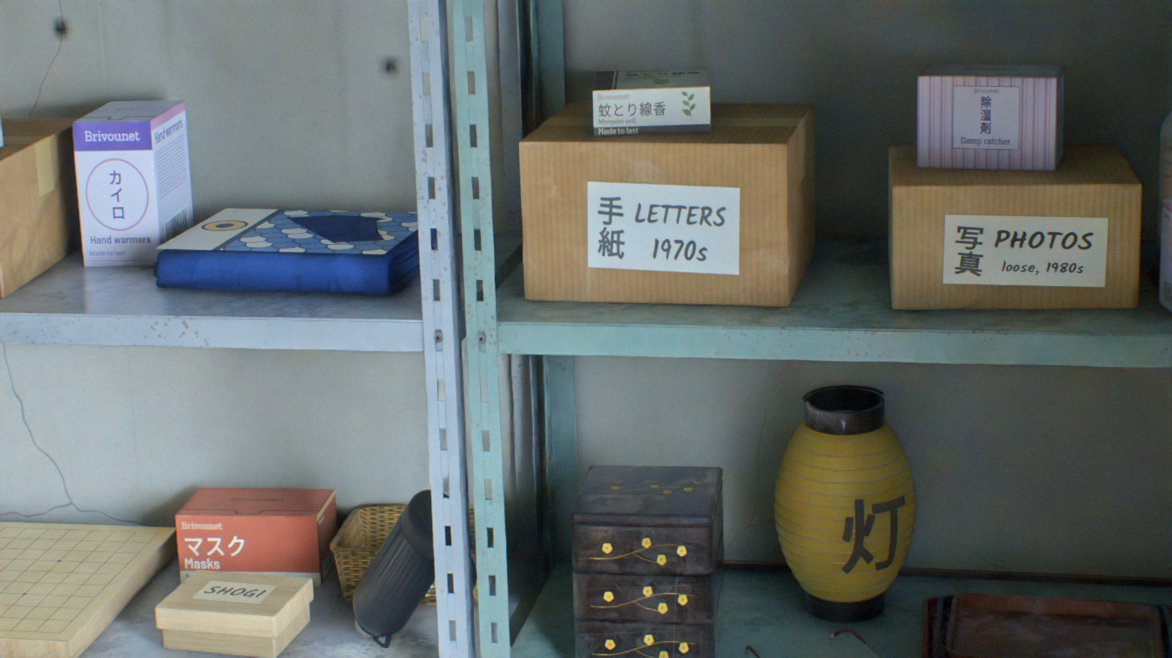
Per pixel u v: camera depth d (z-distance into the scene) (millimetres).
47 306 2378
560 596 2609
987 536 2609
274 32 2649
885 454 2448
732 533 2677
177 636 2496
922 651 2414
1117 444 2549
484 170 2203
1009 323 2157
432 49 2184
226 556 2677
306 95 2659
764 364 2617
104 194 2526
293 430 2770
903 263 2207
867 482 2430
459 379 2281
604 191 2265
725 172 2229
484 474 2282
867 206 2545
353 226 2461
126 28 2689
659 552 2346
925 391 2583
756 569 2677
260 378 2763
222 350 2765
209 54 2674
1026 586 2581
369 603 2439
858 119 2523
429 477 2746
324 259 2361
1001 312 2197
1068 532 2587
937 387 2579
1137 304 2185
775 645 2446
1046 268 2187
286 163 2686
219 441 2796
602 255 2282
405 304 2324
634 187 2256
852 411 2541
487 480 2730
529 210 2292
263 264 2374
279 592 2519
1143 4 2425
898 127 2515
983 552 2615
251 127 2685
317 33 2638
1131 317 2160
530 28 2580
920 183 2199
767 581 2628
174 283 2412
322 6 2628
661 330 2206
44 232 2532
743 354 2194
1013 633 2404
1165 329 2114
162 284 2421
